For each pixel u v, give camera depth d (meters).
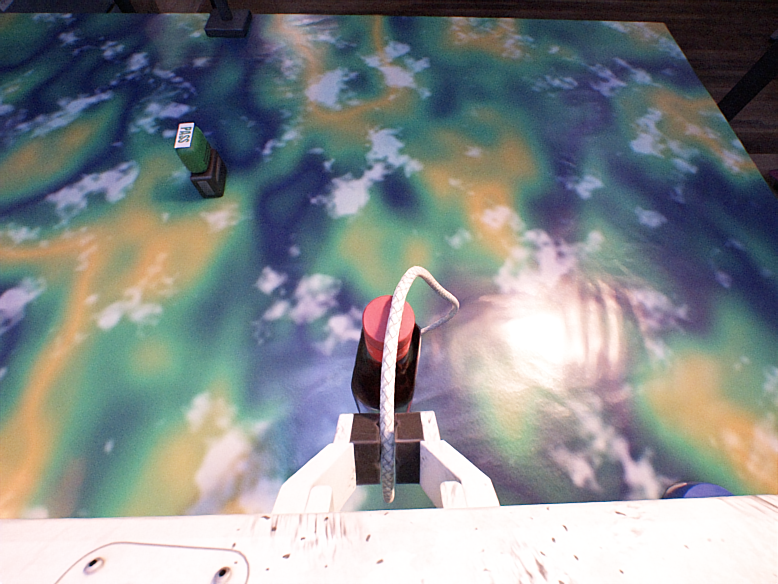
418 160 0.402
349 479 0.104
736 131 1.566
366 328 0.122
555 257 0.347
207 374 0.289
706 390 0.291
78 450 0.261
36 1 0.829
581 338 0.310
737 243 0.360
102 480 0.253
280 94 0.449
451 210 0.370
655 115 0.447
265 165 0.394
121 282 0.325
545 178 0.394
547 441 0.271
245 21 0.504
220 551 0.063
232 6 1.941
